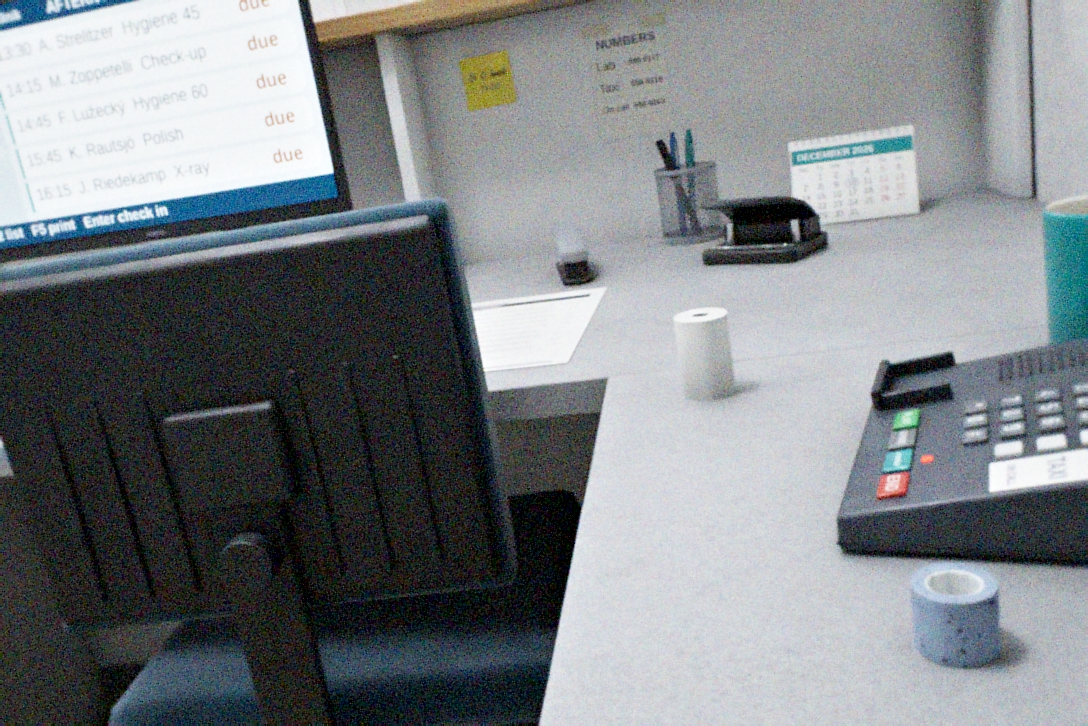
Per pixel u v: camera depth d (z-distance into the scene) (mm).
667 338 873
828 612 412
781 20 1341
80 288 726
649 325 928
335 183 1207
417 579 777
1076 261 629
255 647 793
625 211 1447
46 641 1706
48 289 728
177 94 1220
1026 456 443
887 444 511
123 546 792
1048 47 1135
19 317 737
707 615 426
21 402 760
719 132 1395
